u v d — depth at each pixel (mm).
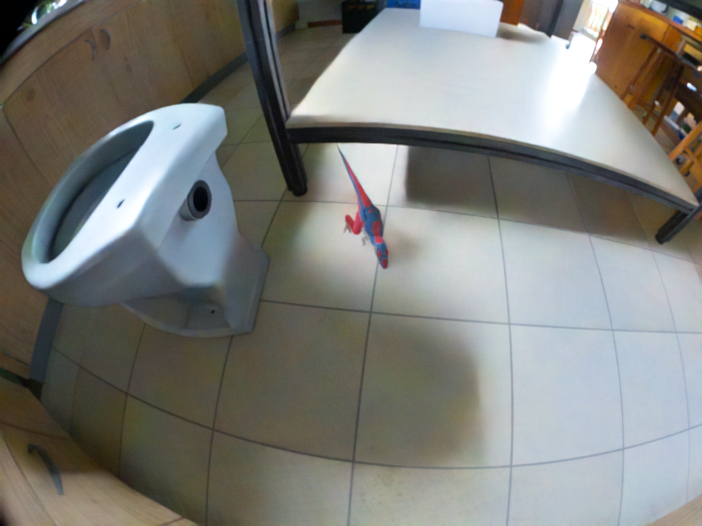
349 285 606
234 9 890
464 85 642
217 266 405
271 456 434
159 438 404
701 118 823
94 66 311
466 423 492
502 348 564
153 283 287
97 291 207
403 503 417
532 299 621
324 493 414
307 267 619
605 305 628
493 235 696
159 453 388
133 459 363
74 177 259
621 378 541
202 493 371
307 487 415
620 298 642
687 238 808
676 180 582
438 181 773
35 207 287
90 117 413
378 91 589
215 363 501
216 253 398
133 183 213
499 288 628
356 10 1391
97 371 432
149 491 338
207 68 953
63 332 449
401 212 708
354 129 530
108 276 201
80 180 277
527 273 652
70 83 245
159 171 221
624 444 468
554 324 596
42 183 294
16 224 215
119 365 456
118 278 221
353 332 559
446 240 677
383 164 792
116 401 414
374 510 407
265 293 583
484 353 557
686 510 266
